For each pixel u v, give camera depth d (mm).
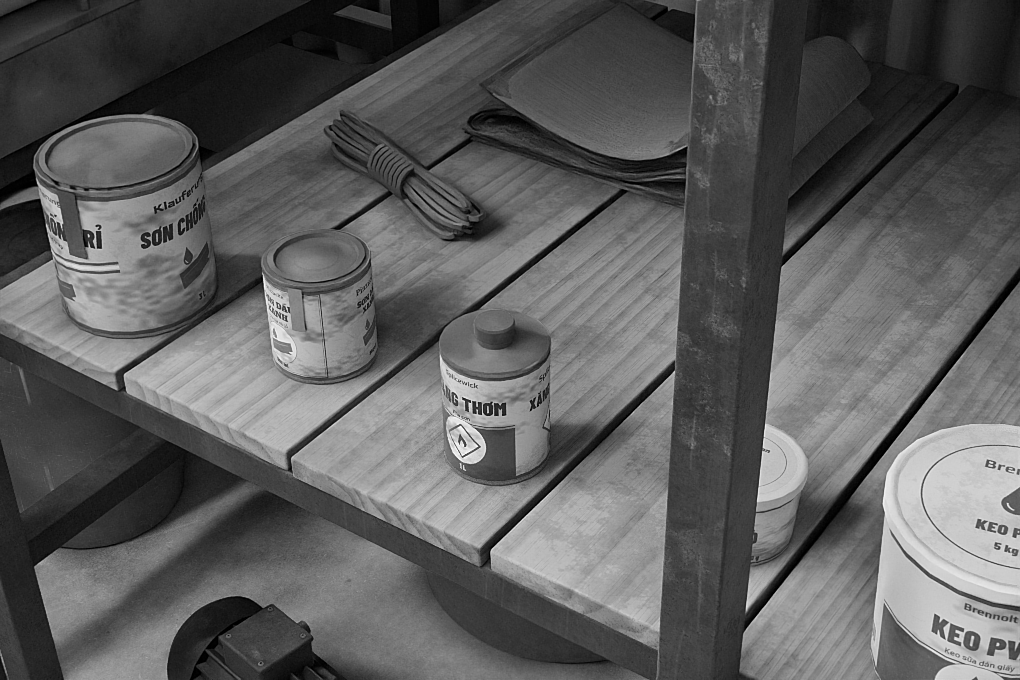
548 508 1416
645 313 1669
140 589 2512
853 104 1991
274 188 1898
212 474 2744
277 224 1829
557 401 1546
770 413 1526
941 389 1554
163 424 1591
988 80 2318
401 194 1846
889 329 1640
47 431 2424
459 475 1454
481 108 1982
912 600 1152
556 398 1550
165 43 2114
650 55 2061
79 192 1541
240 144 2044
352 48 3038
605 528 1393
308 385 1572
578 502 1422
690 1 2545
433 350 1619
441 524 1400
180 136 1636
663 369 1588
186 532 2622
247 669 2108
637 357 1604
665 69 2042
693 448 1084
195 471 2751
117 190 1541
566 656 2351
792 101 946
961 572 1099
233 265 1757
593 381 1572
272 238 1803
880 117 2033
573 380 1574
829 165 1929
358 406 1543
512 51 2208
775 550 1349
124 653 2398
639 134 1908
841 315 1662
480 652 2393
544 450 1452
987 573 1099
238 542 2600
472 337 1411
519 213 1843
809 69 1903
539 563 1358
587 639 1353
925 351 1607
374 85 2125
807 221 1821
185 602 2487
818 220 1824
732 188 954
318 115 2054
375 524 1456
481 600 2327
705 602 1155
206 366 1600
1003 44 2277
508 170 1928
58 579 2532
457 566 1412
